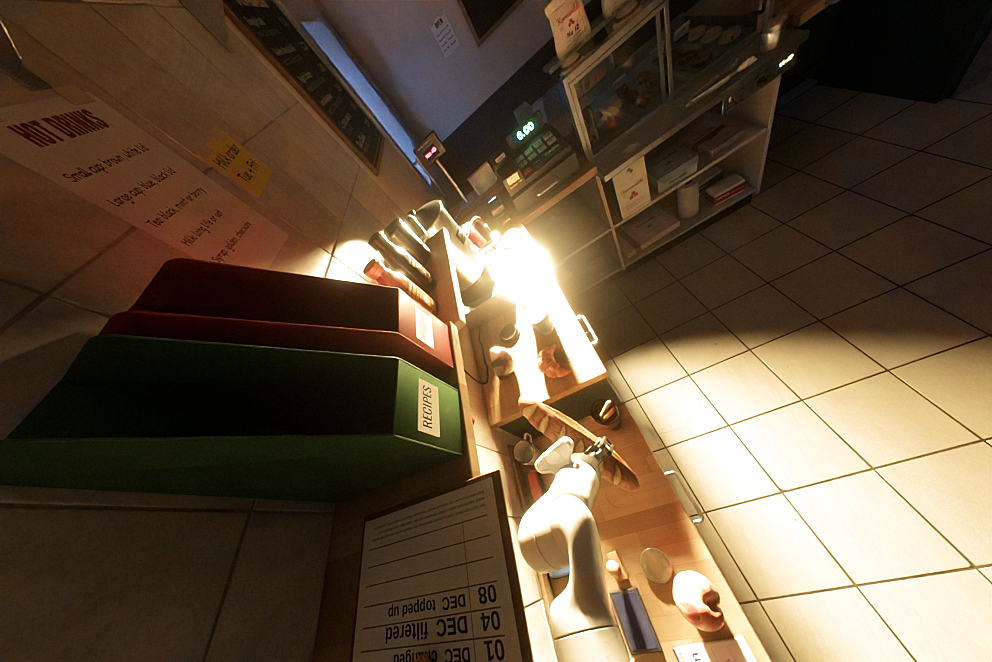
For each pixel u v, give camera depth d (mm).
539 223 1921
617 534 780
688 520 714
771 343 1384
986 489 904
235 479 286
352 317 423
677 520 725
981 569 851
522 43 2300
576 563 303
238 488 309
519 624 229
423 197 1781
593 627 270
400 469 342
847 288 1320
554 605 298
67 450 195
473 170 2947
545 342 1026
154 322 266
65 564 234
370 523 368
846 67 1700
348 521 399
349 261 779
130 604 250
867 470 1052
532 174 1377
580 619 276
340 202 893
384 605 303
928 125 1435
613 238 1723
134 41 539
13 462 197
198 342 255
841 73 1736
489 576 258
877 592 928
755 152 1524
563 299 1072
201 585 288
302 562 367
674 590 600
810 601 990
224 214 519
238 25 877
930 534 922
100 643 230
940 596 867
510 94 2533
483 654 233
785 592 1028
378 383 349
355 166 1127
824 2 1048
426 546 308
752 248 1635
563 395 915
